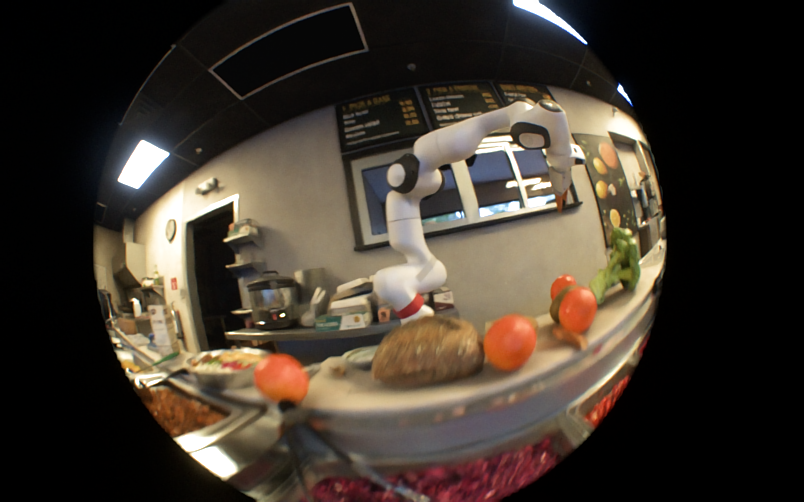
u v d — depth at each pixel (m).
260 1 0.657
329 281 1.979
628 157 1.755
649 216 1.408
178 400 0.190
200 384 0.327
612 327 0.201
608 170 1.596
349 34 1.298
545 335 0.329
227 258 5.803
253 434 0.186
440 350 0.289
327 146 2.136
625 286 0.291
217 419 0.224
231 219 4.729
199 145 2.060
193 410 0.213
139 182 1.940
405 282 0.773
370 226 2.008
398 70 1.829
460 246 1.844
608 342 0.187
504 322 0.271
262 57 1.284
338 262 1.986
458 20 1.160
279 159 2.213
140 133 1.186
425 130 1.979
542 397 0.186
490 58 1.608
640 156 1.496
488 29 1.205
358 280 1.701
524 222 1.773
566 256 1.663
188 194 2.452
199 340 2.183
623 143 1.786
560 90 1.806
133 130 1.027
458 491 0.121
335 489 0.139
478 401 0.231
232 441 0.153
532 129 0.451
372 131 2.057
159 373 0.287
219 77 1.272
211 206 2.313
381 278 0.773
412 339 0.315
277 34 1.096
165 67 0.679
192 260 2.435
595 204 1.636
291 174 2.163
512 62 1.604
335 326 1.291
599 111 1.663
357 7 1.018
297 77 1.677
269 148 2.258
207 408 0.237
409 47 1.530
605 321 0.237
